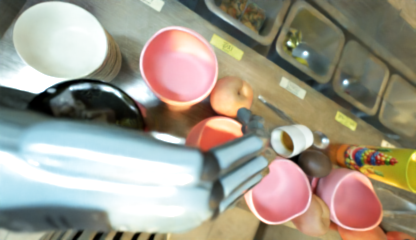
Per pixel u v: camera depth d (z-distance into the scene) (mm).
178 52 276
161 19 282
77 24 205
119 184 66
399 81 432
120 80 264
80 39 208
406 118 472
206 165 69
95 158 59
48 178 58
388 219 413
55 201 60
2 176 53
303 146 283
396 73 450
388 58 427
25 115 64
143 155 63
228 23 334
